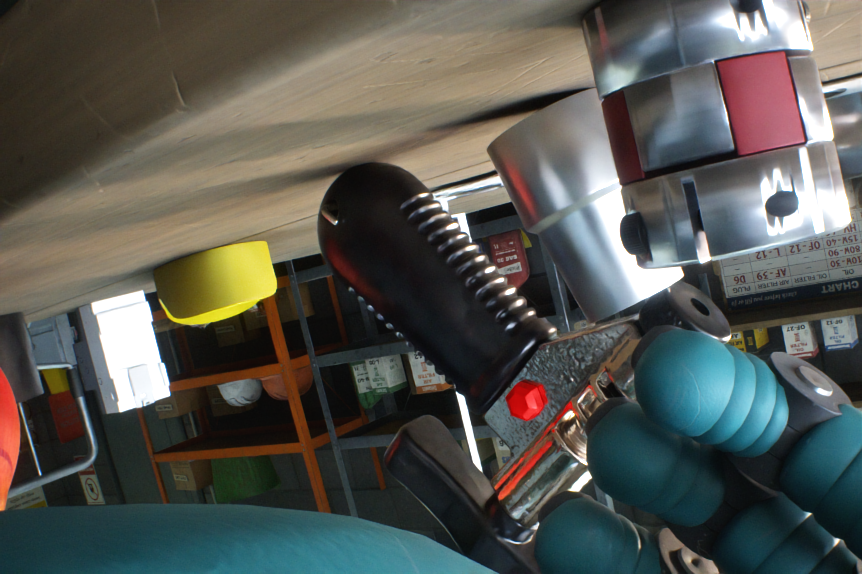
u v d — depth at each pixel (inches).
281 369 146.40
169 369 191.44
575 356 8.29
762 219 4.22
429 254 8.72
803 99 4.24
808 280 112.36
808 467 3.77
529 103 7.68
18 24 5.50
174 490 201.30
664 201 4.41
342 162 8.62
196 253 16.07
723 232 4.27
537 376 8.55
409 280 8.83
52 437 230.21
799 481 3.81
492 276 8.73
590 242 7.50
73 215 7.06
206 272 15.84
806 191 4.24
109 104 5.08
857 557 4.14
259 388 163.57
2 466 10.23
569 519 4.31
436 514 9.52
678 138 4.27
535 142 7.39
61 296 17.64
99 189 6.19
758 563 4.16
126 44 4.88
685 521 4.30
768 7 4.14
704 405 3.71
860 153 13.77
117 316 25.22
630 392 7.94
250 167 7.30
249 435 177.27
